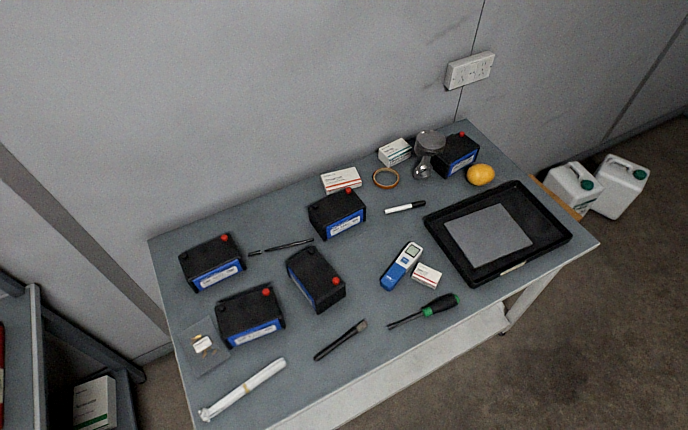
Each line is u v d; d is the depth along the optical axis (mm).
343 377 950
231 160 1154
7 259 1035
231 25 879
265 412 903
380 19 1052
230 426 886
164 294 1080
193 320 1035
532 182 1327
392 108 1323
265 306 976
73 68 793
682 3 1725
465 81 1346
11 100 783
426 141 1191
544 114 1846
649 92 2242
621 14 1565
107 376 1447
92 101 855
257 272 1121
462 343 1622
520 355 1750
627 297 1918
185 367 963
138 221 1150
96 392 1410
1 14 686
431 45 1205
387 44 1123
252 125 1101
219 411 901
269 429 889
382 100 1274
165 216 1186
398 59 1182
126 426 1403
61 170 932
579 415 1606
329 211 1154
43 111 824
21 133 834
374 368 963
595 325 1833
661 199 2289
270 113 1101
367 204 1269
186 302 1065
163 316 1543
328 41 1025
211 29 865
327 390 932
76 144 905
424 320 1036
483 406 1625
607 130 2349
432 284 1077
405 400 1639
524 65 1501
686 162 2469
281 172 1289
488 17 1234
